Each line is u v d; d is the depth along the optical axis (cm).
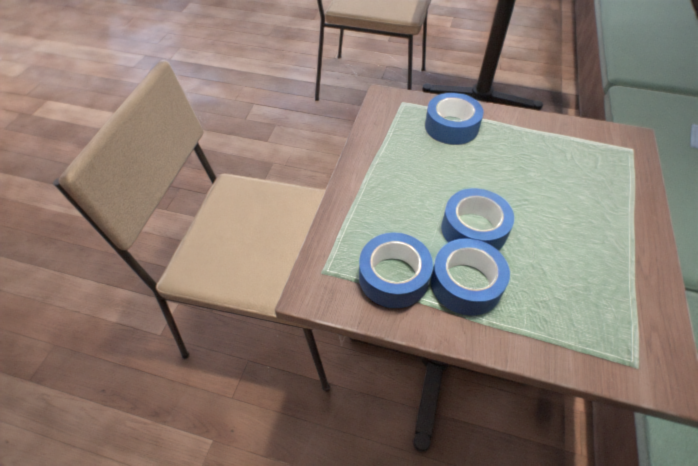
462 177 91.1
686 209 123.2
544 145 96.7
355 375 142.9
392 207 86.5
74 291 162.6
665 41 174.9
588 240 81.2
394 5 194.6
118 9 289.5
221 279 111.1
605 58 171.0
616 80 160.8
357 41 263.3
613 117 149.4
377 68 246.2
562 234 82.1
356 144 97.7
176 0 296.1
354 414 135.7
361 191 89.1
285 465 127.3
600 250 79.8
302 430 133.0
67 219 183.1
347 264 78.6
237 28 273.6
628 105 151.1
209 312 157.0
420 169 92.7
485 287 69.9
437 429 132.8
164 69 104.4
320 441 131.1
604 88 164.9
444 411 135.9
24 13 287.5
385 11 191.4
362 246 80.9
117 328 153.5
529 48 256.9
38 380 142.9
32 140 212.9
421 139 98.3
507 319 71.9
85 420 135.3
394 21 187.3
